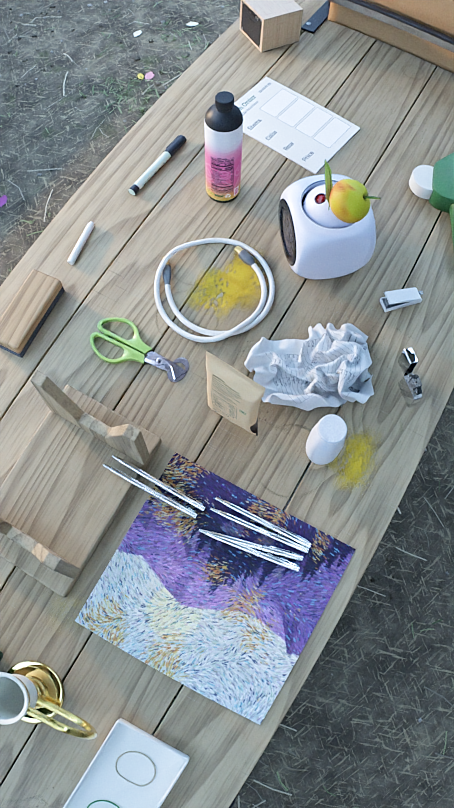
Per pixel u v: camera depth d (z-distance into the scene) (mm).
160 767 736
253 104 1078
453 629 1663
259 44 1119
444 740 1561
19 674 762
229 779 737
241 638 795
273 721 764
